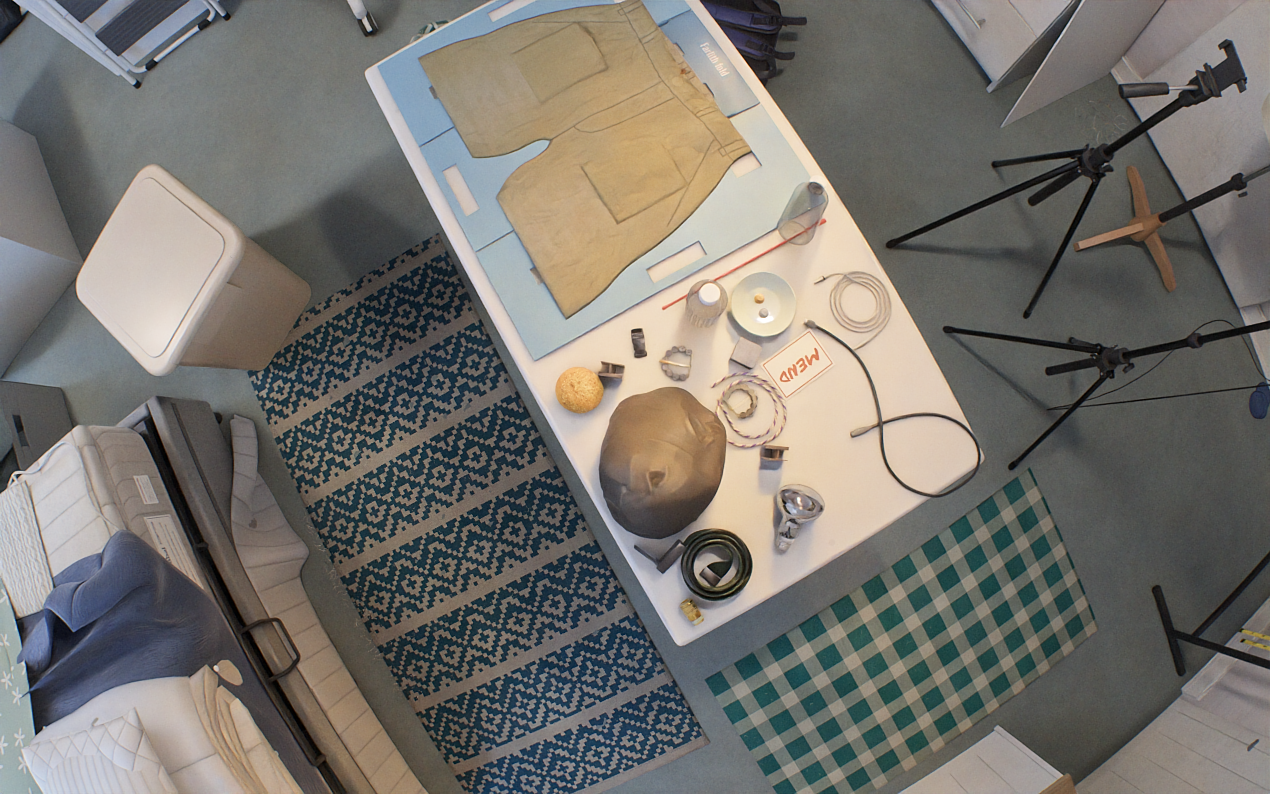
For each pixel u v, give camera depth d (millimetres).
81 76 2062
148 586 1267
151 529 1420
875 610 1875
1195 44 1468
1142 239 1836
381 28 2022
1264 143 1407
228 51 2038
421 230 1973
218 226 1447
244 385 1959
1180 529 1858
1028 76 1964
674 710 1872
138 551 1281
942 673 1857
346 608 1912
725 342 1190
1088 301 1914
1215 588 1839
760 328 1177
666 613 1164
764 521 1170
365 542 1919
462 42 1226
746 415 1173
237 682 1431
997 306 1920
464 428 1934
